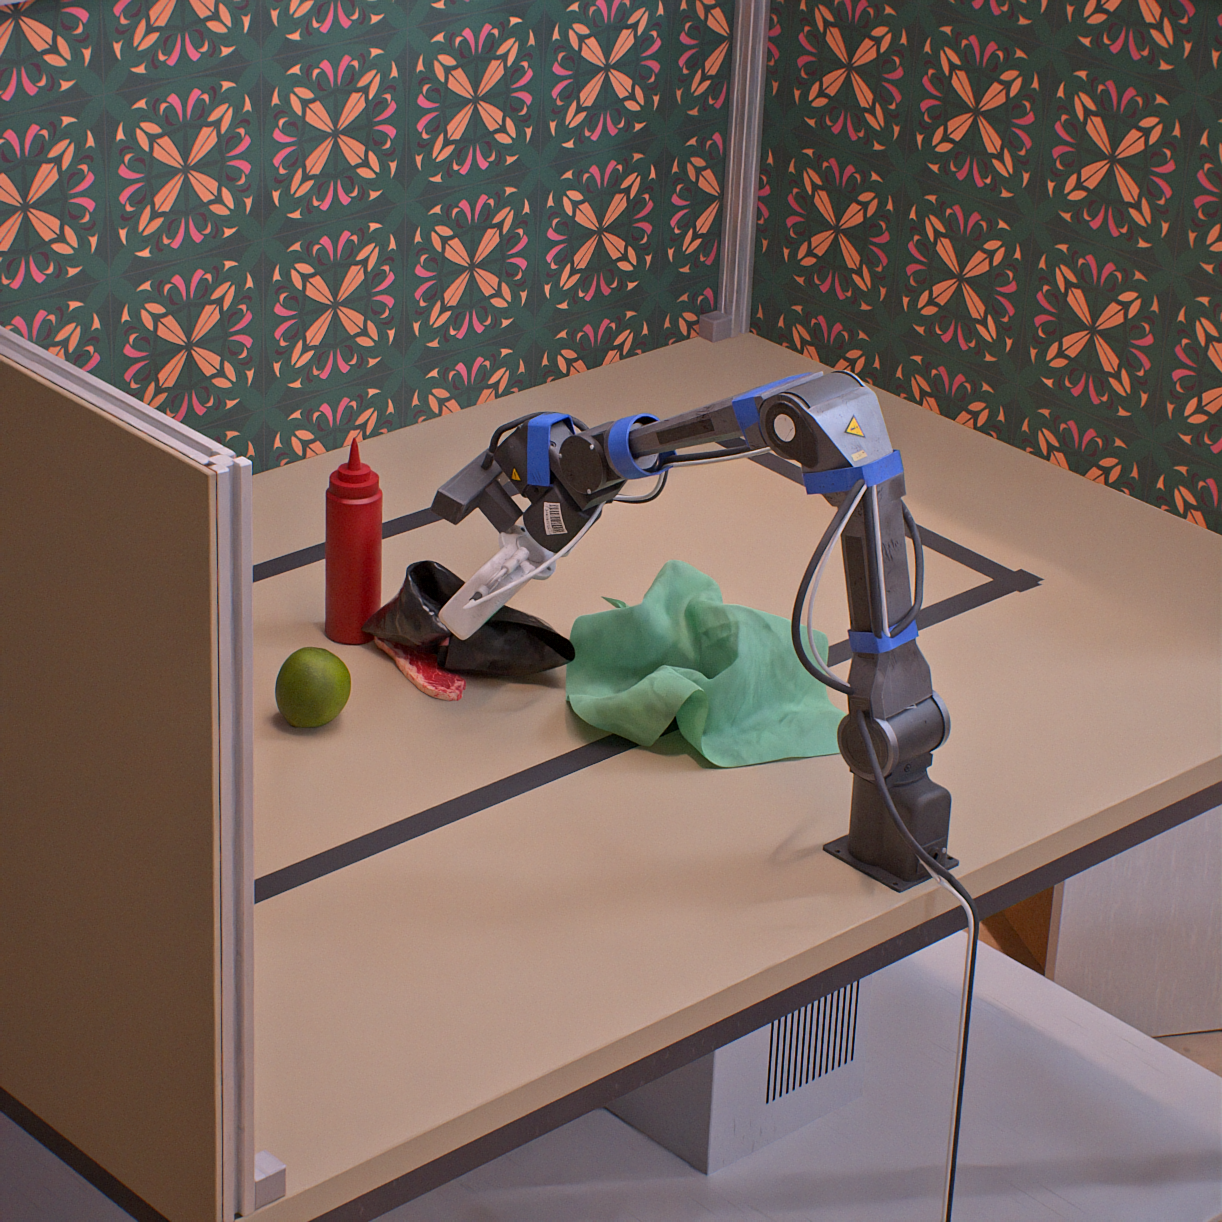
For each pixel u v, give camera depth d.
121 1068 2.590
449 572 3.334
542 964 2.886
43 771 2.555
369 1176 2.644
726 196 4.080
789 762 3.211
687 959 2.901
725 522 3.675
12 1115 2.778
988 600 3.531
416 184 3.747
